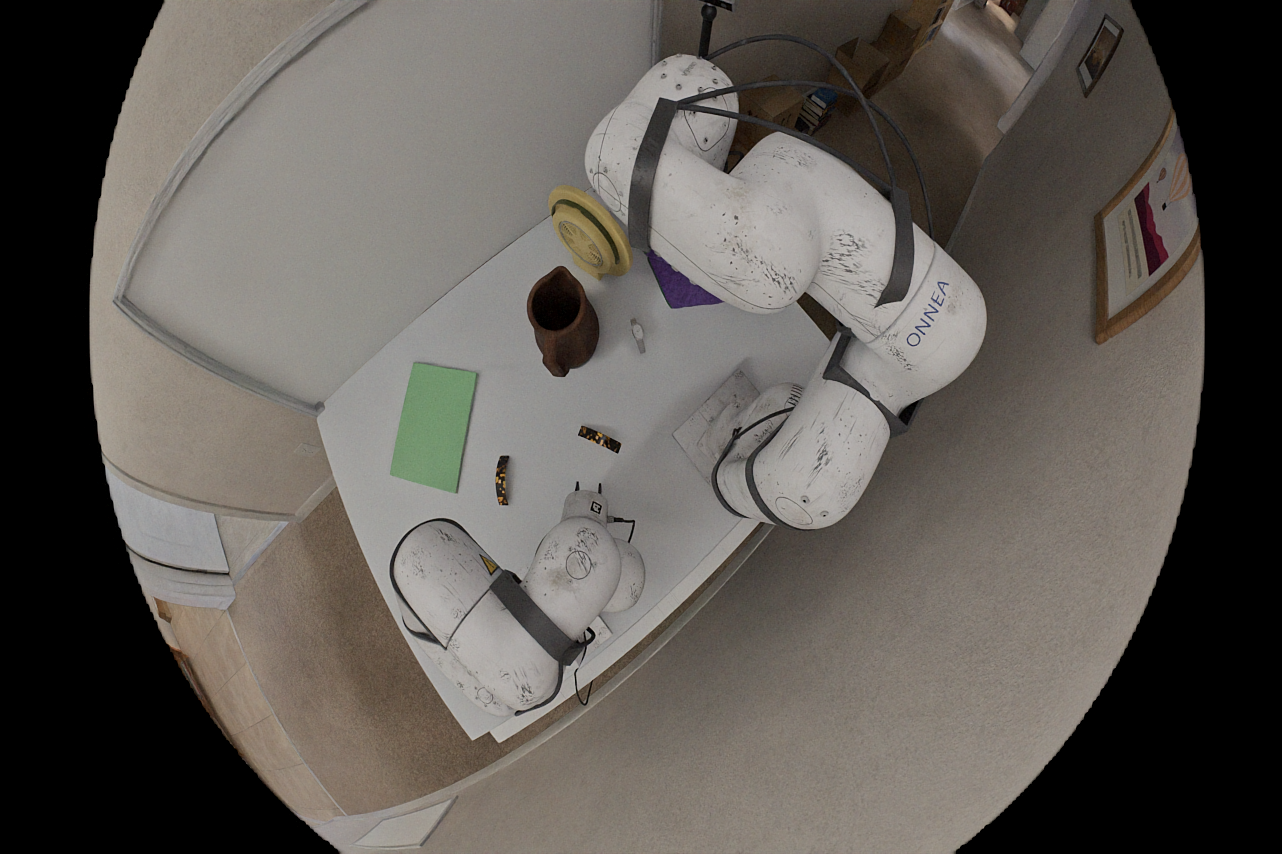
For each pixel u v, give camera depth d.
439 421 0.684
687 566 0.615
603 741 0.772
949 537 0.494
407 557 0.233
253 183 0.325
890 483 0.832
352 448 0.657
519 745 1.007
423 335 0.760
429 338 0.758
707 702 0.667
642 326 0.785
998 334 0.782
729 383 0.735
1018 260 0.890
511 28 0.486
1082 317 0.441
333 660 1.022
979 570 0.374
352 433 0.669
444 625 0.213
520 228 0.841
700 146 0.226
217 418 0.651
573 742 0.859
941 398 0.888
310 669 0.967
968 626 0.316
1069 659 0.121
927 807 0.132
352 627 1.111
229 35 0.278
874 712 0.334
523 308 0.792
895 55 2.430
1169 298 0.167
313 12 0.403
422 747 0.933
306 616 1.079
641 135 0.204
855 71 2.073
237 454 0.775
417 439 0.667
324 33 0.291
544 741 0.971
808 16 1.604
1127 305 0.293
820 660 0.530
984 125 2.594
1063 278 0.574
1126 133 0.378
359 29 0.325
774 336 0.786
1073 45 1.046
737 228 0.187
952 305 0.171
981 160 2.361
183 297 0.286
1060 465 0.335
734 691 0.639
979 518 0.453
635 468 0.679
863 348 0.252
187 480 0.577
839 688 0.432
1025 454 0.435
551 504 0.649
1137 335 0.250
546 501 0.650
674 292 0.807
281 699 0.820
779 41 1.611
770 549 1.169
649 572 0.610
